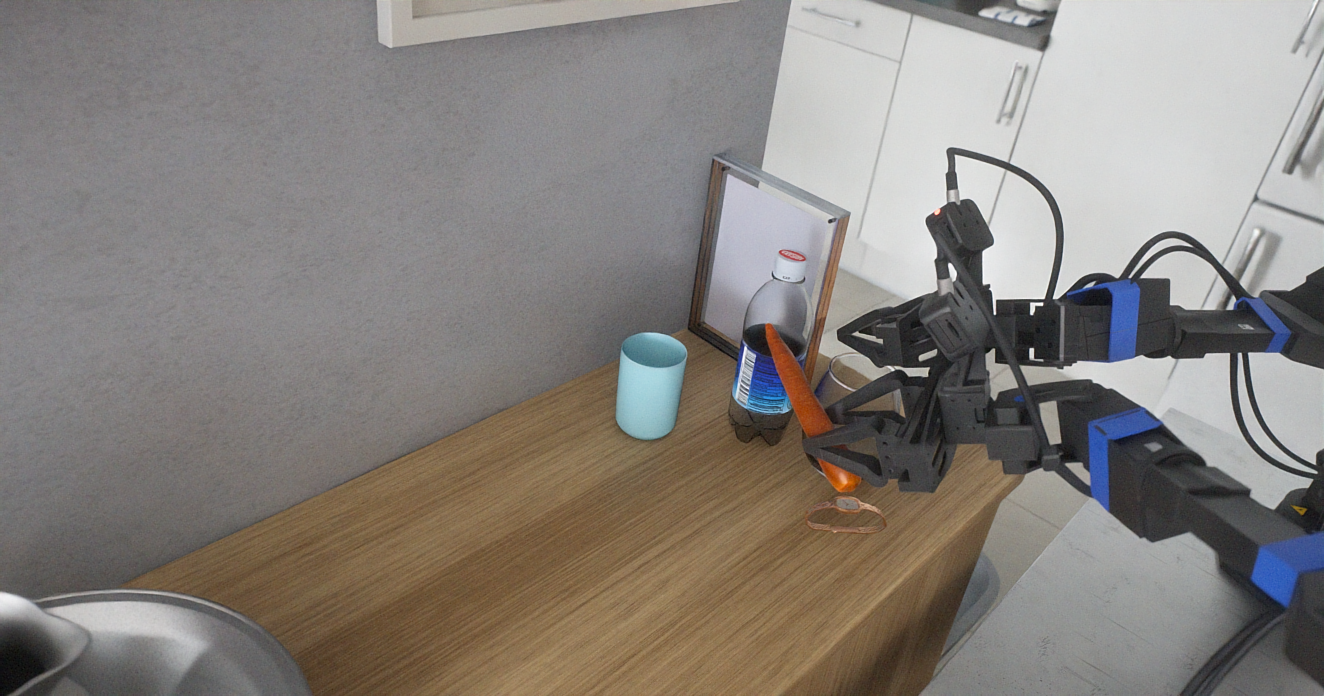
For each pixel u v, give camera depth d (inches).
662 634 32.48
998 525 88.13
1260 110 88.15
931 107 110.32
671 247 45.94
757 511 38.30
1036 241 106.79
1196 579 43.72
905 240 118.29
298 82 28.62
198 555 33.07
